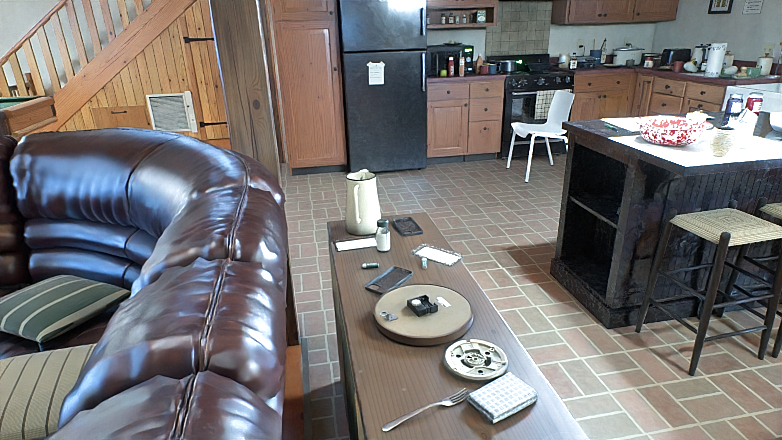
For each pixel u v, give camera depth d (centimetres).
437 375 104.5
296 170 505.2
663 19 538.5
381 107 472.2
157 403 60.9
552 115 482.3
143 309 85.2
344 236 173.3
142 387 65.7
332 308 270.0
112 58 615.5
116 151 202.0
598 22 526.1
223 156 174.2
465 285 139.2
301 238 358.6
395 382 102.8
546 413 93.6
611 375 213.8
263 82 190.9
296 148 487.5
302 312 267.1
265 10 490.1
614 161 264.9
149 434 56.3
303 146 487.8
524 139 525.9
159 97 644.9
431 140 510.3
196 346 72.8
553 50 561.3
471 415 93.7
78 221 210.7
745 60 462.8
